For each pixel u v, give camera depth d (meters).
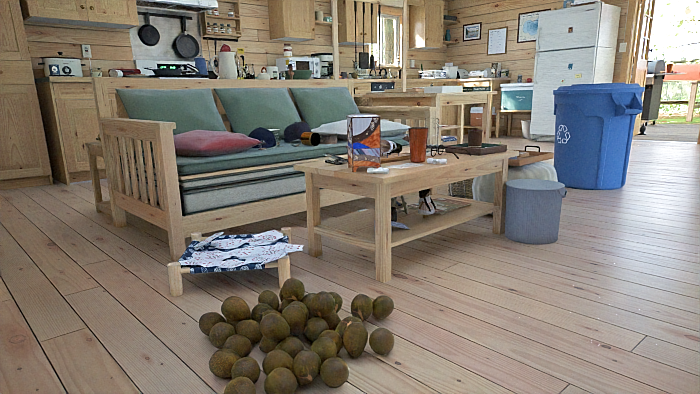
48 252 2.367
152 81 2.797
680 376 1.246
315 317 1.438
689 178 3.793
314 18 5.924
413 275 1.945
